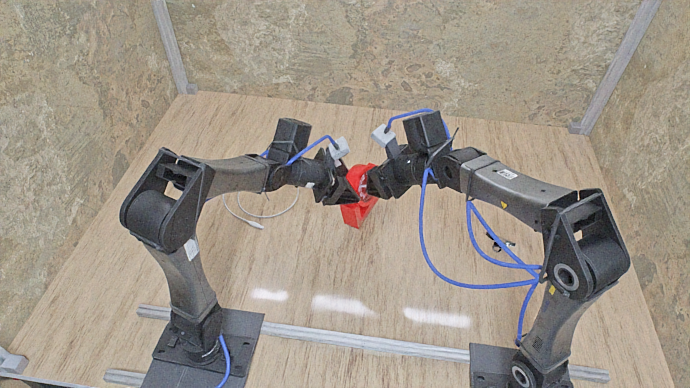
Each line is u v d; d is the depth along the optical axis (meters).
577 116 1.375
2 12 0.798
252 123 1.393
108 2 1.082
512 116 1.408
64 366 0.878
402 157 0.872
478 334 0.941
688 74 0.945
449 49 1.273
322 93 1.444
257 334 0.903
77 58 1.000
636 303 0.998
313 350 0.911
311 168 0.910
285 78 1.422
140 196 0.598
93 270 1.026
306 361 0.895
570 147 1.348
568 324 0.648
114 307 0.965
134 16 1.194
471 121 1.423
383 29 1.256
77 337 0.919
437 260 1.064
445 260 1.065
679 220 0.920
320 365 0.890
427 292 1.006
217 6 1.274
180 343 0.881
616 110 1.232
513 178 0.653
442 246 1.092
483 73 1.313
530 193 0.605
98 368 0.877
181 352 0.865
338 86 1.416
